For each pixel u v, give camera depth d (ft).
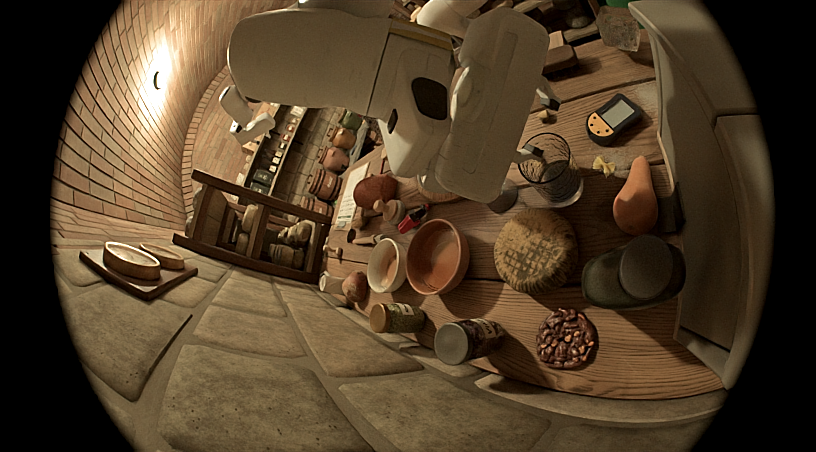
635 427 0.226
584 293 0.474
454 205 1.650
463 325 0.913
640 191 0.555
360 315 2.136
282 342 0.929
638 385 0.402
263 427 0.306
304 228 3.944
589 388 0.587
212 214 3.424
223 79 6.432
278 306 1.594
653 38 0.217
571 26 2.856
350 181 3.596
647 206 0.524
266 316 1.265
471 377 0.989
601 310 0.705
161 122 3.132
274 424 0.338
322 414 0.468
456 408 0.643
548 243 0.847
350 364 0.920
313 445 0.318
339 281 2.466
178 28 1.829
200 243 2.470
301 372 0.699
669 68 0.222
